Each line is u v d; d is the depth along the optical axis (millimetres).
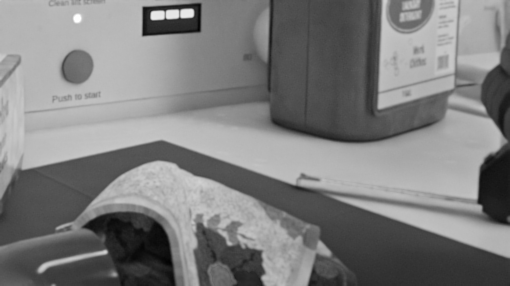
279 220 435
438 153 677
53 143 700
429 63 749
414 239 496
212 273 404
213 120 781
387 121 712
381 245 487
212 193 437
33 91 734
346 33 696
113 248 388
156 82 795
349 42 695
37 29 730
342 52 699
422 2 731
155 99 799
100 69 765
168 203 374
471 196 574
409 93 730
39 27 731
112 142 704
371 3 690
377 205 555
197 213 427
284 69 746
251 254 412
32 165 639
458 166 642
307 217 531
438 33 755
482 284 436
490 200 524
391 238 497
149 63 789
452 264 461
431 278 443
